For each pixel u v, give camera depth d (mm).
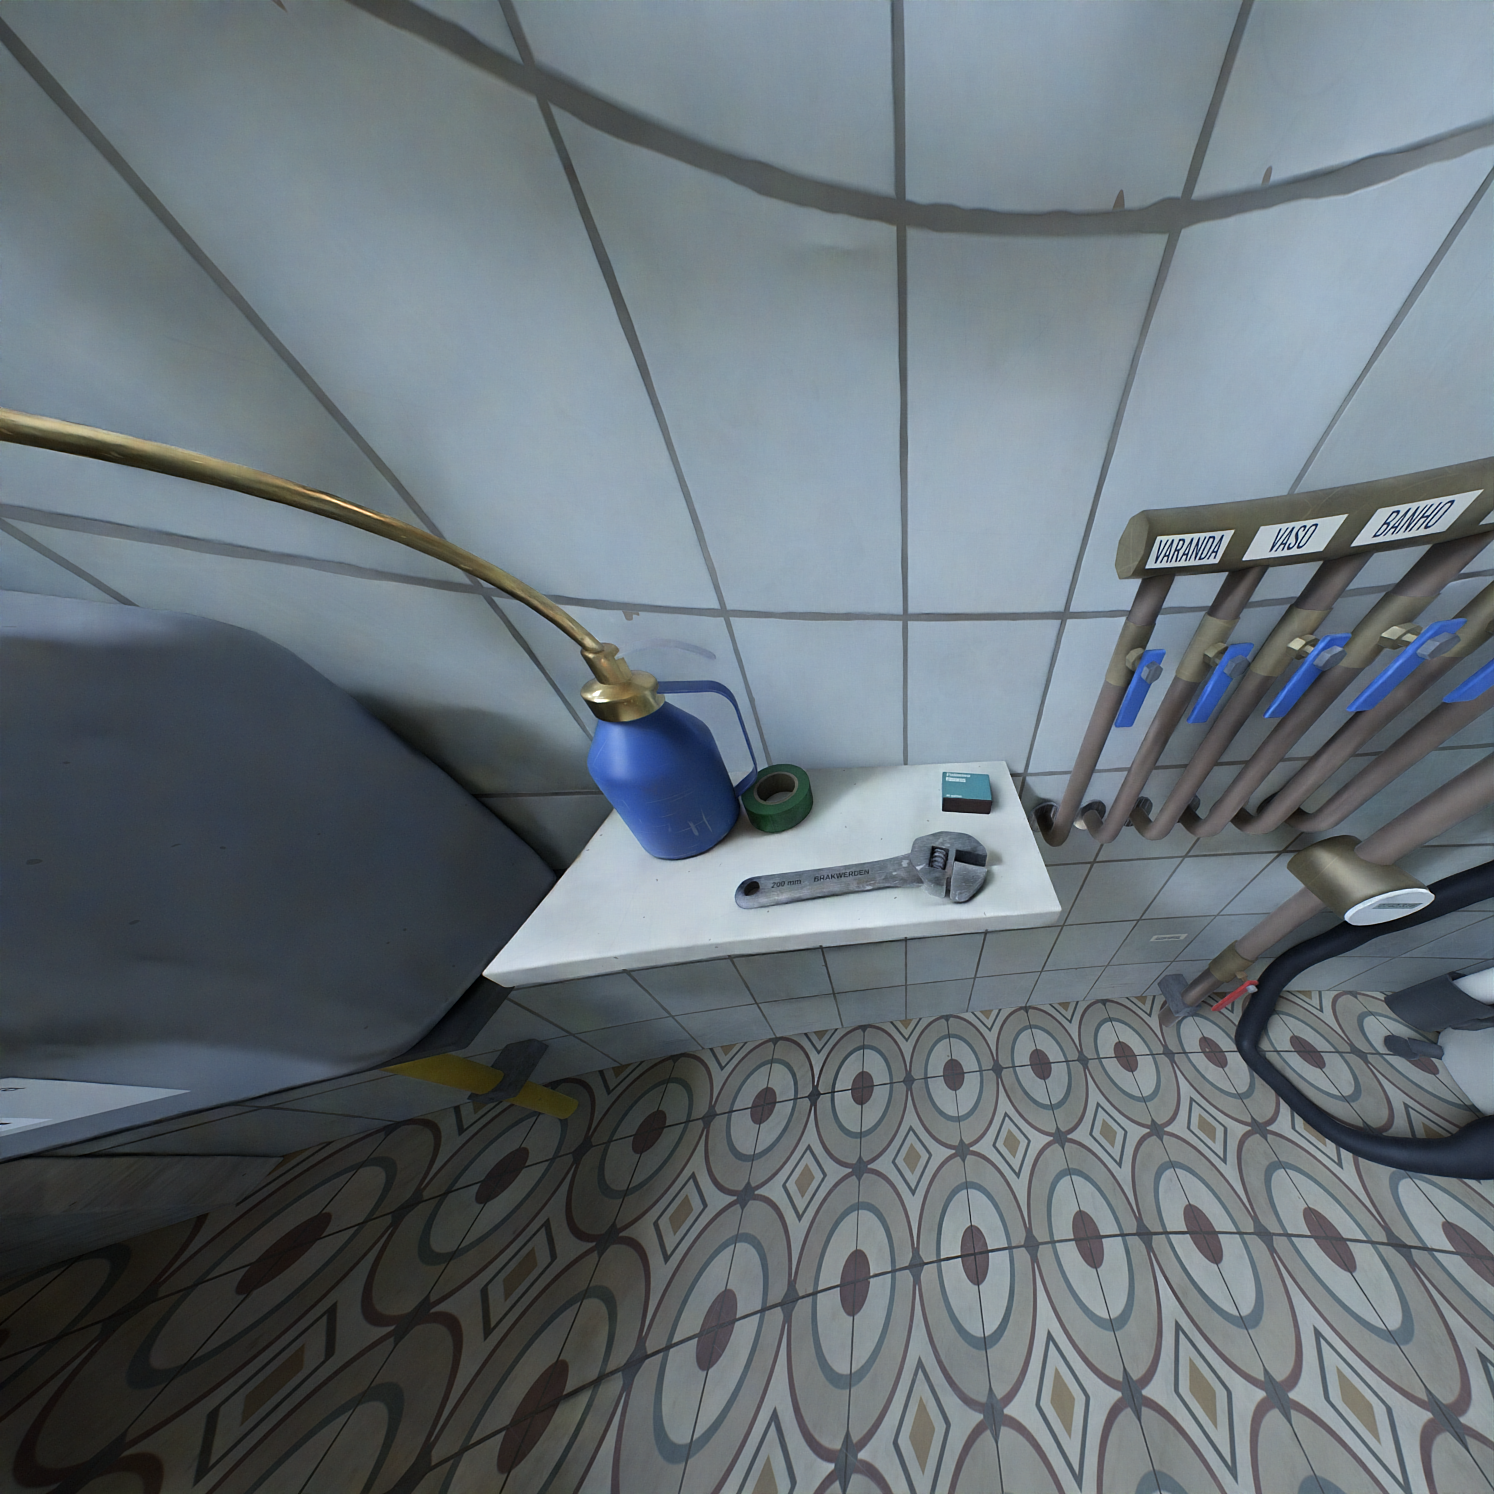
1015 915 274
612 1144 682
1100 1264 608
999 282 211
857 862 299
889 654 316
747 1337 559
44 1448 593
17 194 207
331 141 192
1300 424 266
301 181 197
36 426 165
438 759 339
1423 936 757
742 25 177
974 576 287
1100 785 440
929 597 292
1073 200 203
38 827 221
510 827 386
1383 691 308
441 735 327
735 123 185
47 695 225
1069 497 266
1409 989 776
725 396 222
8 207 208
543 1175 665
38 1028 232
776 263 201
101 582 271
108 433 168
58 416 237
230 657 256
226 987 251
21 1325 649
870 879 275
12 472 249
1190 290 224
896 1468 510
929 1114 706
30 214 209
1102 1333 572
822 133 187
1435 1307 641
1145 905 622
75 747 226
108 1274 664
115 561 266
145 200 204
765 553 265
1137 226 210
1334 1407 573
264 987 259
